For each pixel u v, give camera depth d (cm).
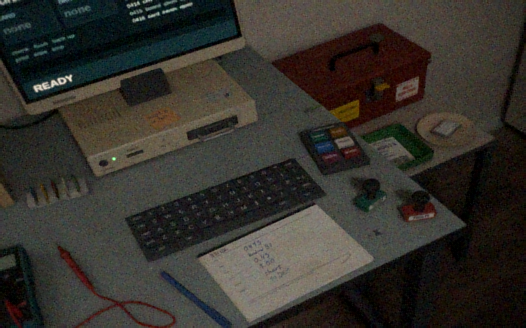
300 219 98.2
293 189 103.1
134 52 108.9
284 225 97.7
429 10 161.9
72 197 107.3
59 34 101.5
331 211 99.9
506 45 187.9
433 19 165.0
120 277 94.3
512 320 163.9
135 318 88.8
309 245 94.4
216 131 113.6
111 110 115.0
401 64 138.5
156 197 105.8
